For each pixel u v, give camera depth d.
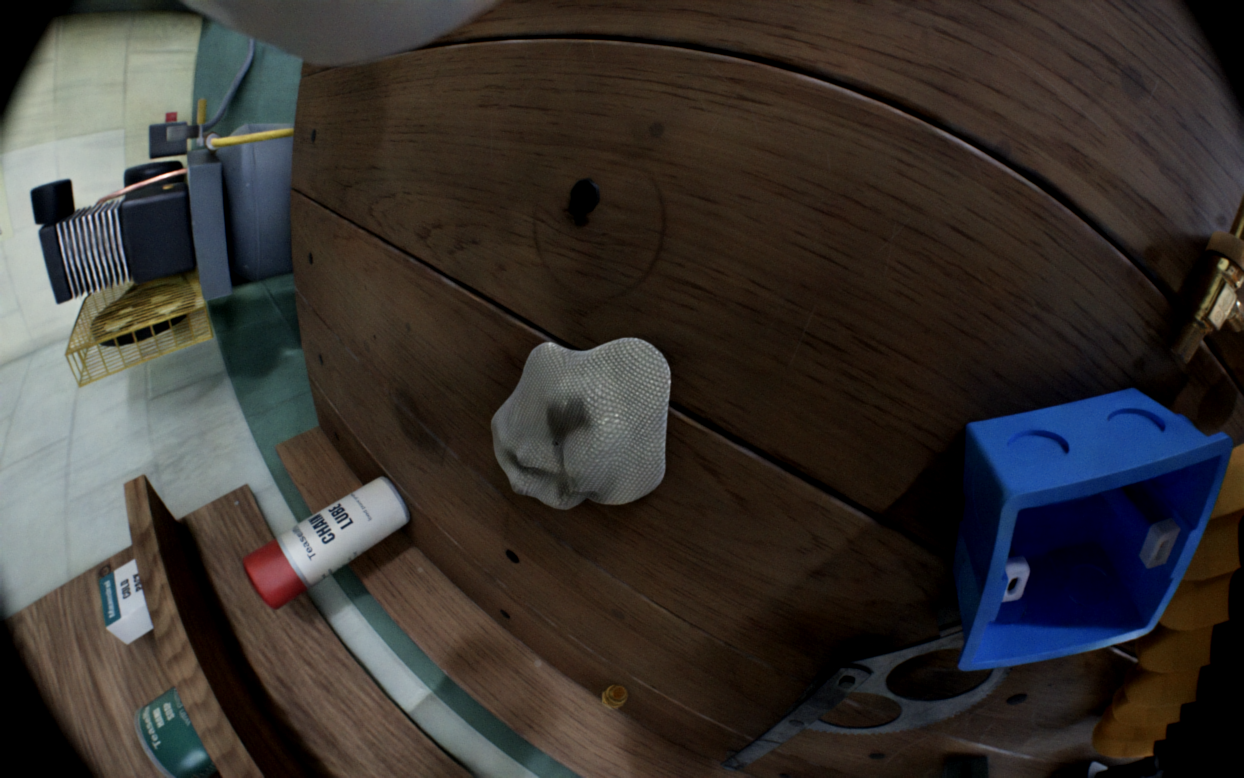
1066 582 0.069
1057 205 0.064
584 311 0.165
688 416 0.158
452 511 0.311
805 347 0.124
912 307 0.101
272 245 0.523
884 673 0.128
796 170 0.106
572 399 0.154
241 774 0.085
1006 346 0.087
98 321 0.237
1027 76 0.054
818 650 0.163
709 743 0.267
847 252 0.107
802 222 0.111
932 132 0.079
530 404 0.177
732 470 0.155
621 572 0.217
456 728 0.275
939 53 0.067
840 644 0.155
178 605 0.157
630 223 0.141
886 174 0.092
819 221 0.108
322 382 0.421
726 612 0.186
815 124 0.097
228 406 0.487
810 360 0.125
